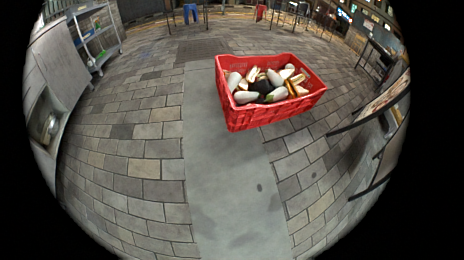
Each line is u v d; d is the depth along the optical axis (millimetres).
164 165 409
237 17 2740
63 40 257
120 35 1787
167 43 1388
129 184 308
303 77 550
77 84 496
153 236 139
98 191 206
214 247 137
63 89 325
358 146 310
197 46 1249
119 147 434
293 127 528
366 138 311
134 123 555
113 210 168
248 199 305
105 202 180
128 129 520
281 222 194
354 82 815
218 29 1764
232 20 2379
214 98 688
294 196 275
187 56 1081
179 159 437
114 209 175
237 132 531
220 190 342
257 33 1655
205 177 382
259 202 289
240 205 289
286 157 418
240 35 1528
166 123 566
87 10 448
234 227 215
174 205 282
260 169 395
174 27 2071
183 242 148
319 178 297
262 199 297
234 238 172
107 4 739
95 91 752
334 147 384
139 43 1557
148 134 512
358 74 992
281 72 659
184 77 837
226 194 328
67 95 369
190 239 165
